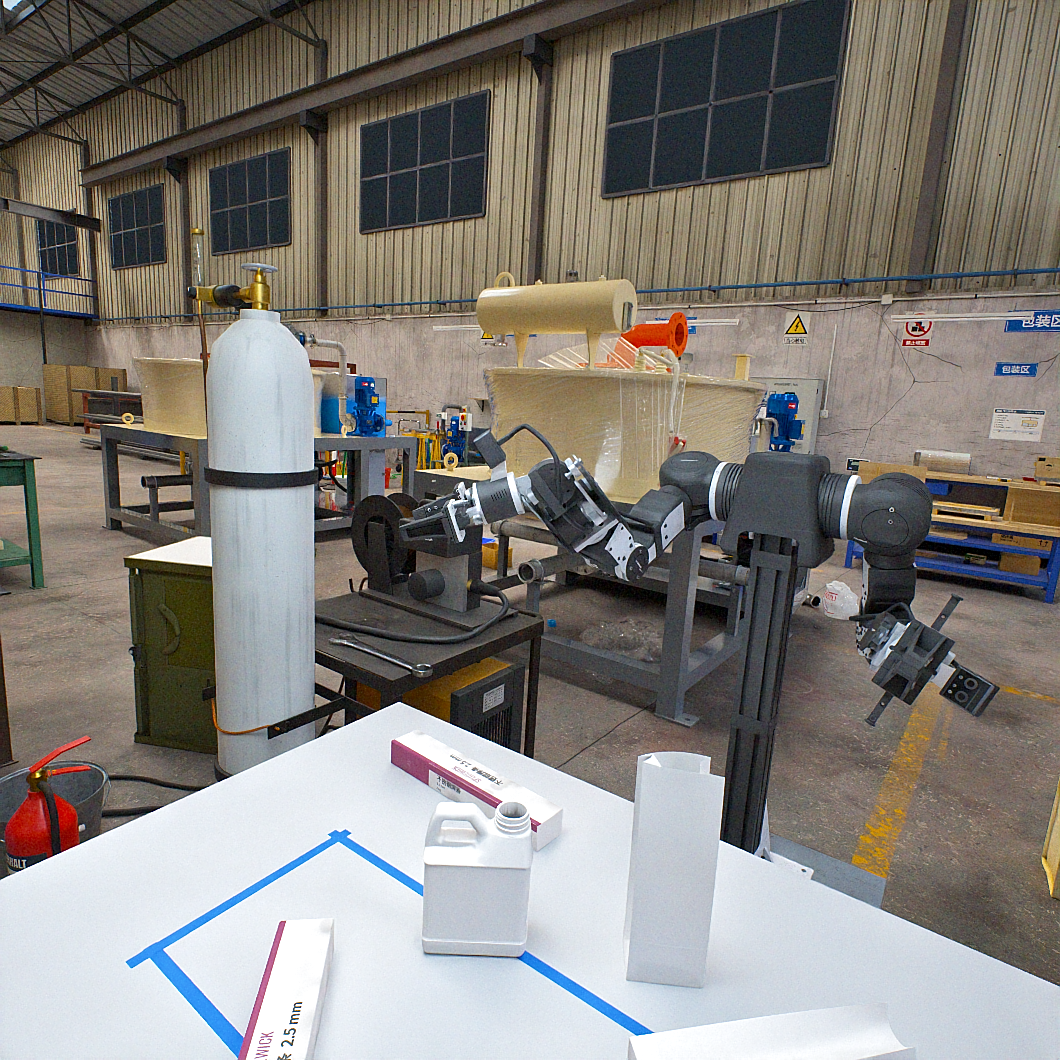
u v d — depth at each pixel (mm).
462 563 1935
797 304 8031
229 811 933
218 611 1466
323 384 6231
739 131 8238
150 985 658
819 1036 570
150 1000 642
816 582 5361
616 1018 652
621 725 2758
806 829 2135
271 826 906
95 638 3341
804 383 7810
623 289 2789
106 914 742
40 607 3735
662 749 2583
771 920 791
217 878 805
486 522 853
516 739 1972
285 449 1407
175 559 2295
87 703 2675
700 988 692
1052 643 4168
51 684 2819
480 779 977
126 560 2281
